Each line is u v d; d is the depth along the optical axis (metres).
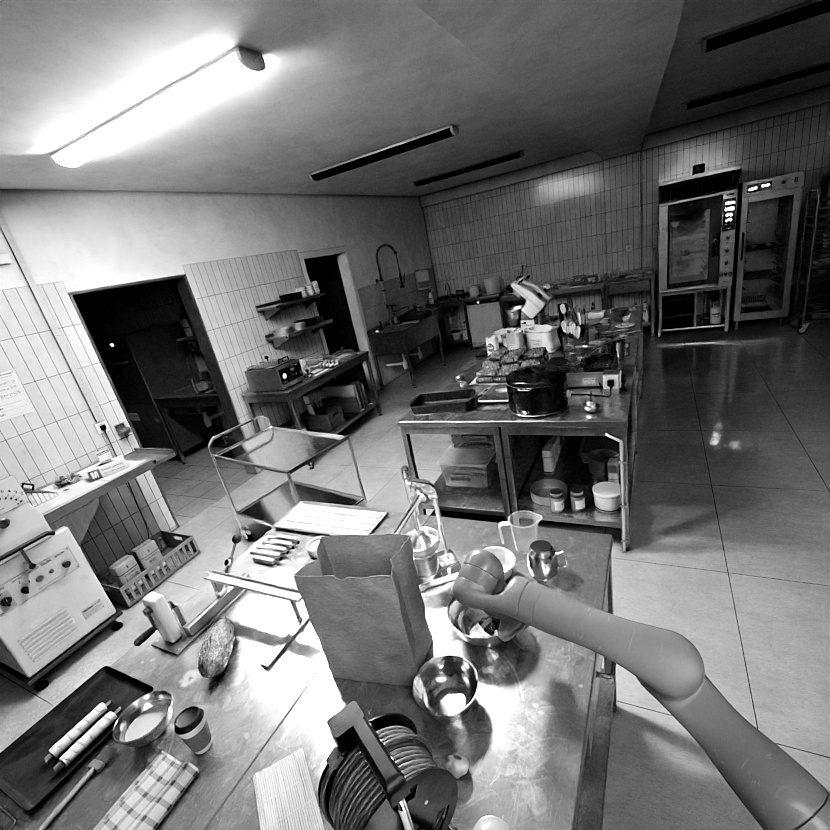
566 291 7.157
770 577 2.282
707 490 3.042
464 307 7.998
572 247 7.390
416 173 5.616
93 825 0.981
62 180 3.008
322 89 2.396
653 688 0.627
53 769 1.104
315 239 5.624
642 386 4.996
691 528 2.727
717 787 1.525
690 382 4.837
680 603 2.241
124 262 3.608
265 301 4.908
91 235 3.396
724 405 4.173
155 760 1.088
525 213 7.483
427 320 6.989
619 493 2.653
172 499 4.617
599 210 7.014
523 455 3.593
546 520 2.809
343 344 7.058
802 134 5.725
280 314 5.104
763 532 2.581
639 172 6.546
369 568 1.225
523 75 2.256
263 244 4.881
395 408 5.955
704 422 3.942
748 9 2.519
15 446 2.997
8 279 2.963
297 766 1.004
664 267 6.152
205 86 1.942
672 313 6.624
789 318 6.276
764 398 4.147
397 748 0.758
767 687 1.793
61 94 1.881
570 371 2.926
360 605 1.071
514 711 1.035
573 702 1.027
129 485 3.623
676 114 5.288
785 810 0.528
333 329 7.021
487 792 0.894
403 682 1.145
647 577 2.438
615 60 2.320
